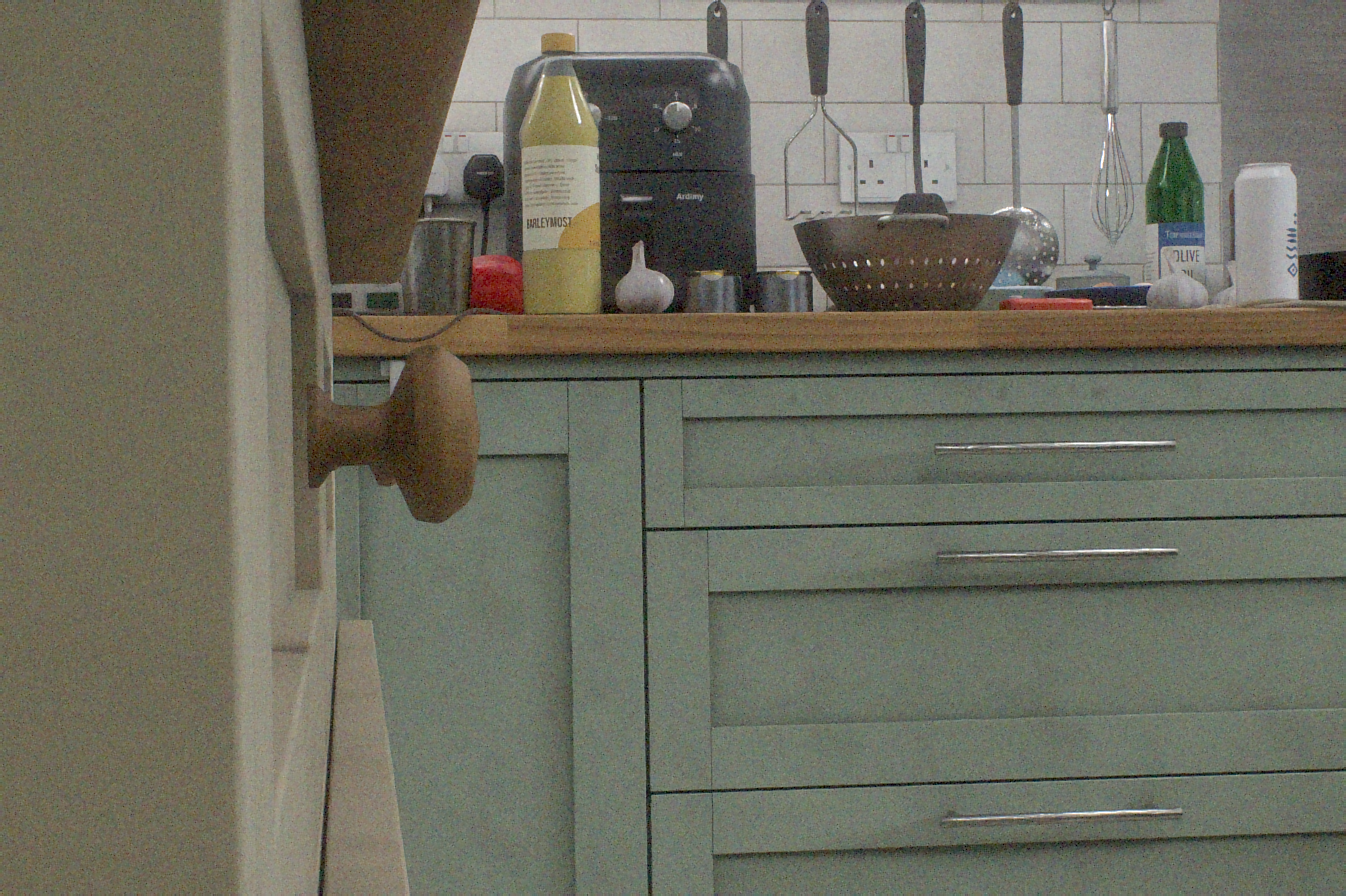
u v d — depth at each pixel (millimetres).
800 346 2385
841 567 2411
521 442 2371
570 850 2383
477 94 2955
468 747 2371
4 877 173
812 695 2415
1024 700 2442
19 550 173
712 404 2395
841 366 2412
